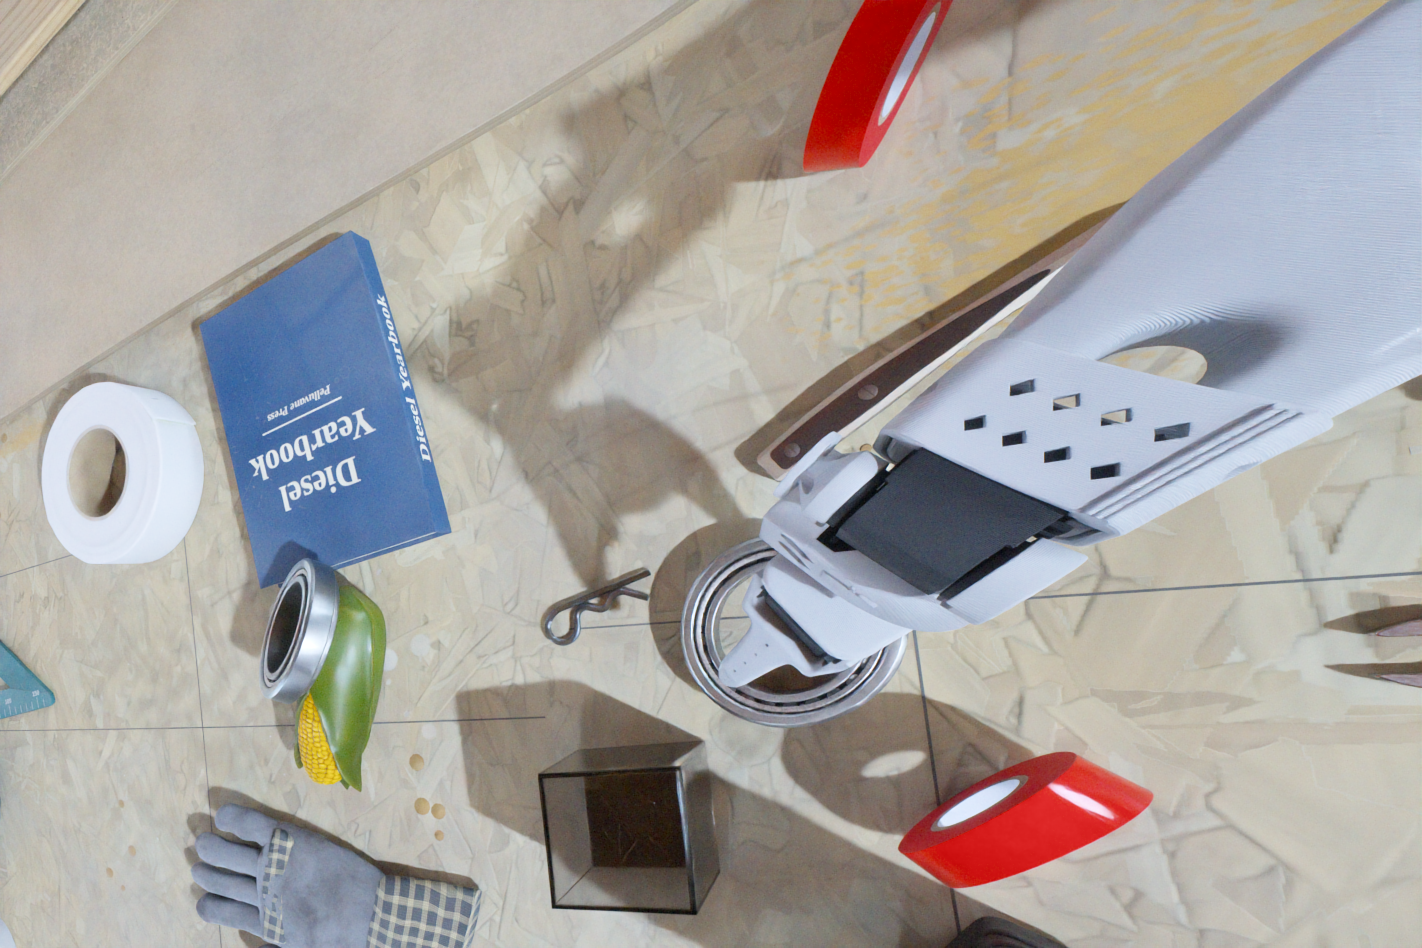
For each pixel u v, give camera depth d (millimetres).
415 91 493
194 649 710
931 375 331
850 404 343
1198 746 294
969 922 336
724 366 391
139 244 700
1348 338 164
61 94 745
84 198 749
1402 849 275
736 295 383
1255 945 292
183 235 661
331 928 593
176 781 739
